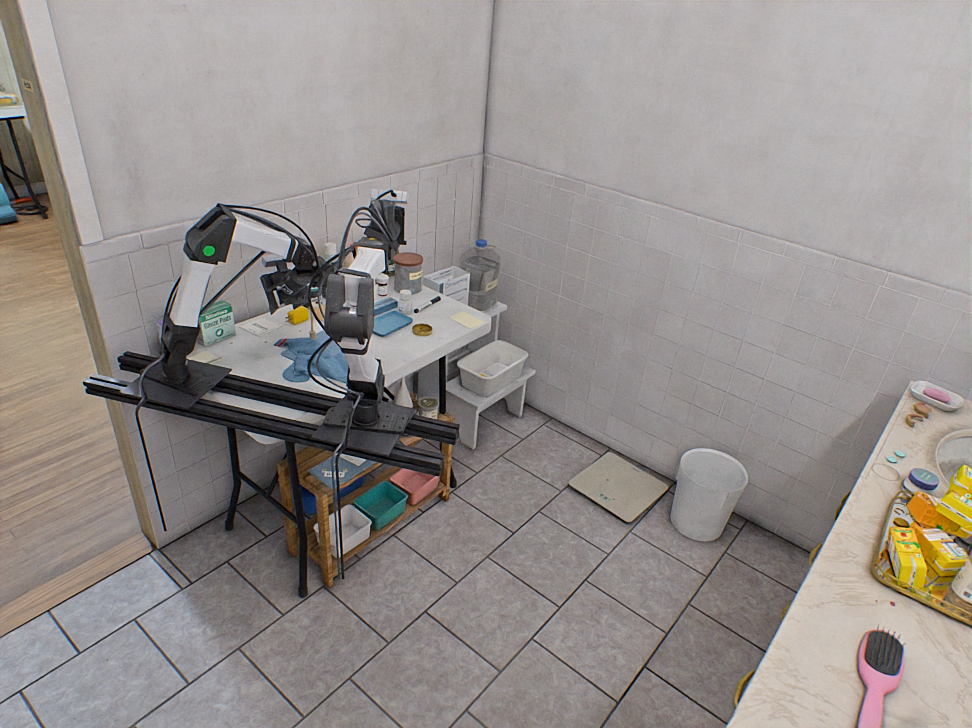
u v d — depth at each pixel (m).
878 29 1.776
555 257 2.727
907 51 1.754
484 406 2.760
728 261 2.265
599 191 2.484
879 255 1.972
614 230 2.504
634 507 2.570
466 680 1.931
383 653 1.984
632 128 2.321
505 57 2.544
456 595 2.183
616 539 2.453
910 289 1.944
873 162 1.895
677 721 1.875
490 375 2.866
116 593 2.089
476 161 2.745
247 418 1.638
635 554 2.397
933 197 1.834
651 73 2.208
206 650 1.948
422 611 2.120
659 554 2.406
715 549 2.448
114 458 2.612
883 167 1.884
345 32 2.040
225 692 1.845
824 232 2.046
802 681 1.073
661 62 2.174
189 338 1.674
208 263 1.610
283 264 1.864
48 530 2.281
